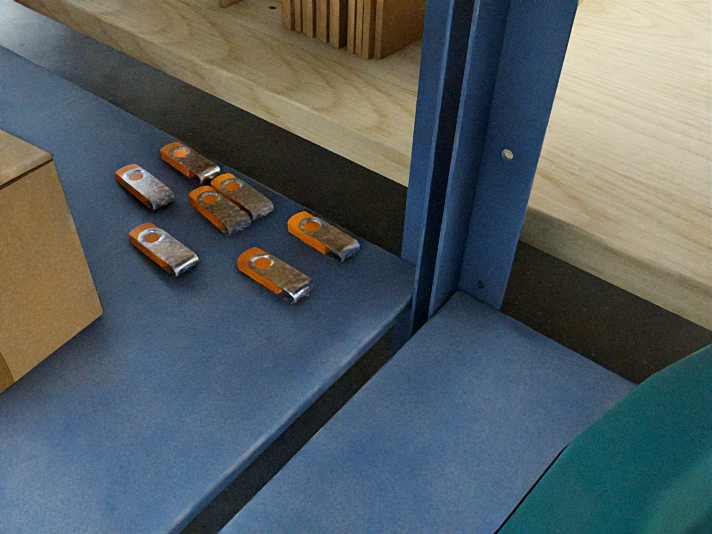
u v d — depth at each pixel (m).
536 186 0.451
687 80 0.573
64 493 0.332
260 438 0.358
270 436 0.362
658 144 0.495
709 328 0.396
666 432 0.127
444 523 0.326
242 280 0.447
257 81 0.549
